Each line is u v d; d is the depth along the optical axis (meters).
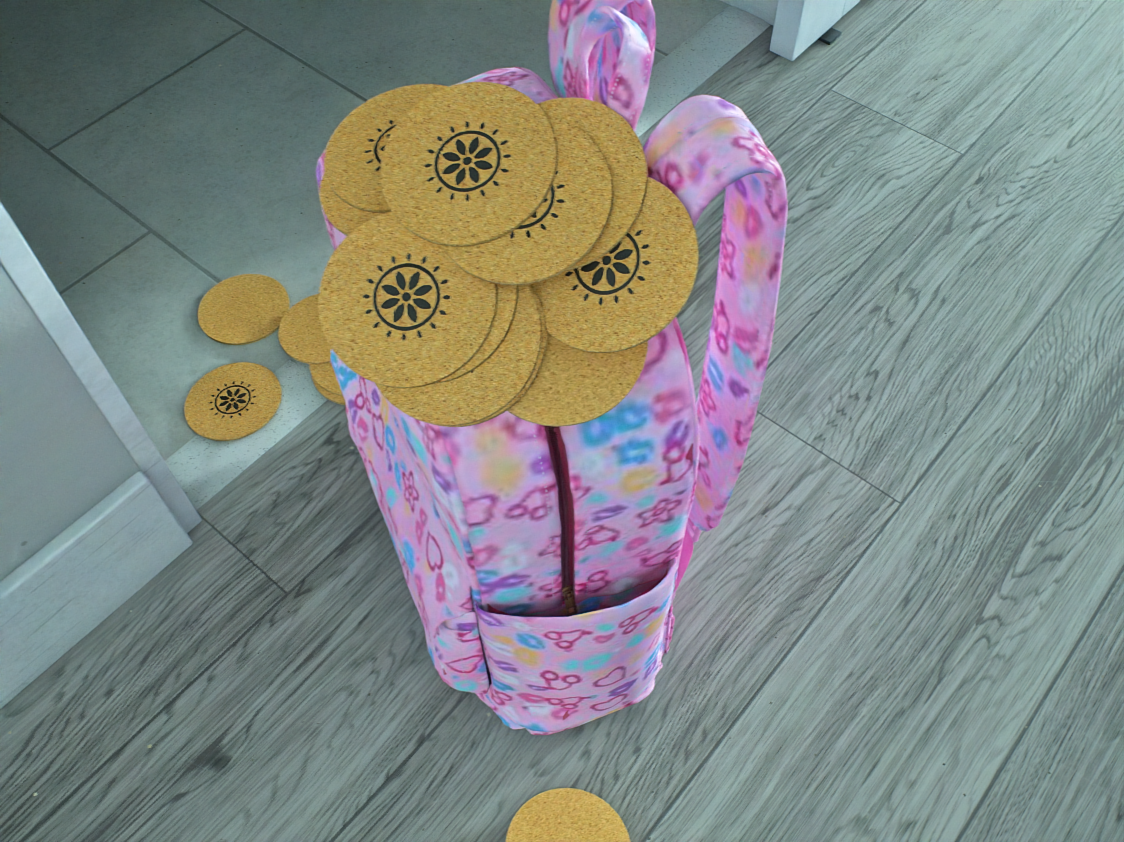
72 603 0.848
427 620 0.724
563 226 0.523
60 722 0.846
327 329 0.540
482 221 0.529
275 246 1.137
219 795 0.812
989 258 1.116
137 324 1.077
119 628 0.891
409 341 0.534
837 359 1.043
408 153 0.547
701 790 0.811
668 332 0.556
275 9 1.374
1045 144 1.214
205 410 1.010
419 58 1.314
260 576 0.916
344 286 0.542
